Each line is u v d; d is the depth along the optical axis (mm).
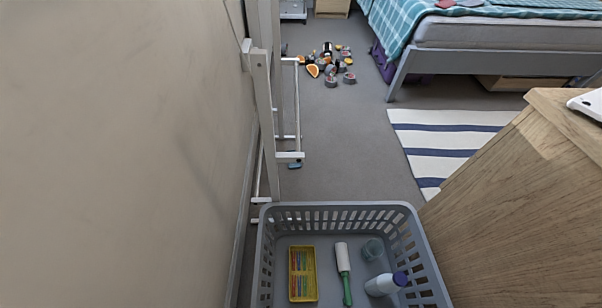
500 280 506
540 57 1342
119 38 269
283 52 1927
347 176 1165
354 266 884
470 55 1320
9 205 164
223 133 687
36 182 181
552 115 397
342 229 935
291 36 2232
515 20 1218
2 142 160
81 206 220
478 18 1208
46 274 188
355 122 1438
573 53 1327
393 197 1094
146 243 319
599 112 358
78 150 217
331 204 787
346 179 1153
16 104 168
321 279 850
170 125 383
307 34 2276
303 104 1539
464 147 1322
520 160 462
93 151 233
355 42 2194
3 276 160
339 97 1605
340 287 835
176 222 403
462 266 618
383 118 1473
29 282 176
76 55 215
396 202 801
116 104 264
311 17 2578
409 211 790
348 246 932
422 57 1322
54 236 195
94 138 235
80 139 219
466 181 603
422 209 804
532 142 439
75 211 214
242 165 959
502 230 501
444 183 692
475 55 1321
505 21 1215
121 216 272
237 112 869
